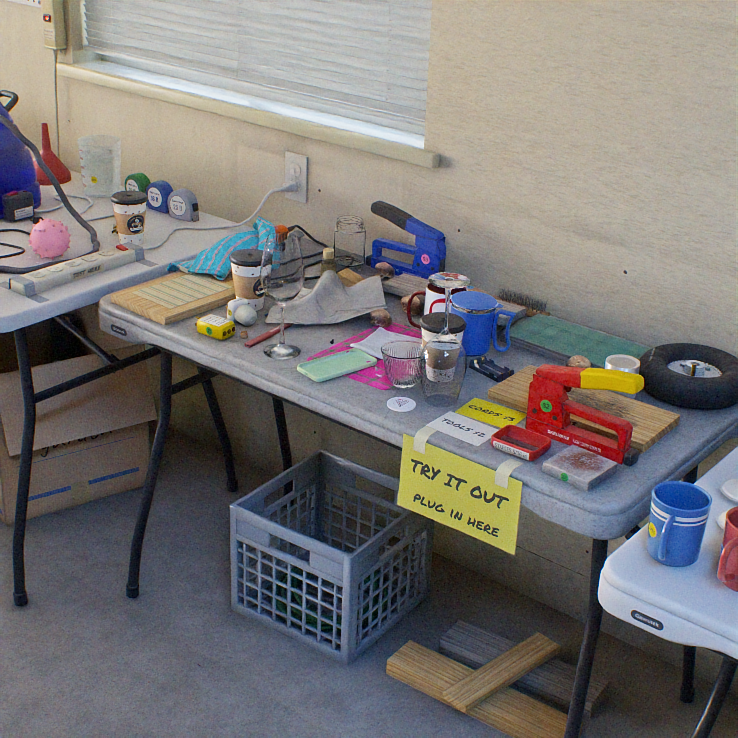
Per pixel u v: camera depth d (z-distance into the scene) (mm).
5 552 2945
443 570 2943
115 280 2583
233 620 2736
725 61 2152
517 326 2385
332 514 3154
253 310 2372
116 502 3169
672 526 1650
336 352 2284
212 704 2481
